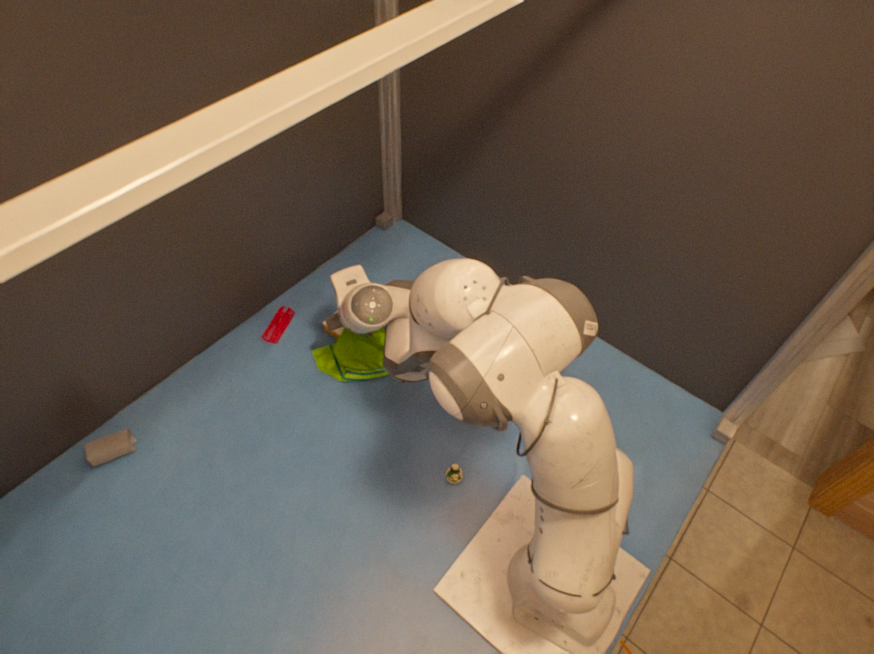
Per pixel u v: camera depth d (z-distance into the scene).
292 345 1.434
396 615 1.056
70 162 0.923
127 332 1.197
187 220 1.166
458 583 1.083
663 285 1.242
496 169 1.361
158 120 1.003
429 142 1.459
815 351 2.411
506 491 1.213
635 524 1.178
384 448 1.266
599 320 1.442
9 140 0.838
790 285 1.049
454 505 1.190
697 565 1.847
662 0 0.903
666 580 1.814
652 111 1.023
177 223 1.150
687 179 1.057
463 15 0.457
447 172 1.483
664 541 1.158
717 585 1.810
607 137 1.114
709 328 1.230
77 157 0.927
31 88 0.825
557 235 1.360
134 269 1.128
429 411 1.329
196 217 1.180
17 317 0.991
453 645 1.028
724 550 1.880
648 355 1.402
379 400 1.343
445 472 1.235
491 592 1.075
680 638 1.711
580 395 0.630
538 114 1.188
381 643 1.026
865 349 2.426
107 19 0.855
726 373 1.274
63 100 0.866
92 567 1.090
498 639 1.026
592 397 0.633
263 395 1.340
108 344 1.175
